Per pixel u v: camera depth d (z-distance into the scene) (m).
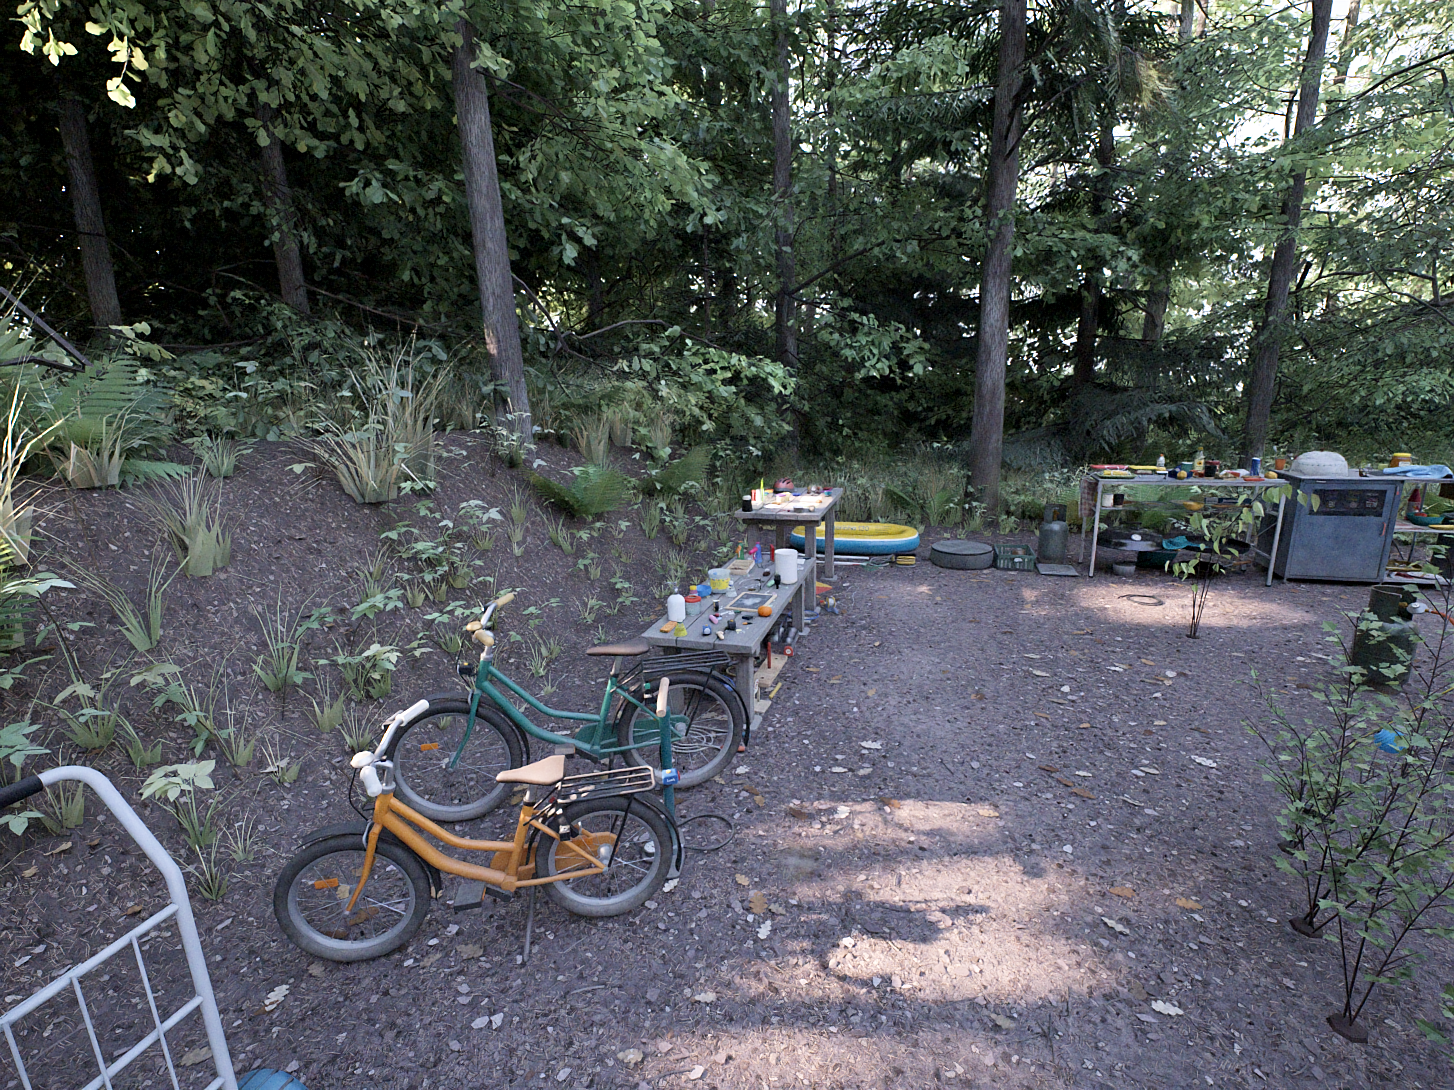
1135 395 7.850
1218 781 2.603
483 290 4.990
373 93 6.130
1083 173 7.881
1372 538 4.778
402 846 1.853
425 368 5.116
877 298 12.106
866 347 7.421
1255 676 2.215
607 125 5.339
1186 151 5.686
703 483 7.687
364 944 1.885
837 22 8.312
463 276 5.814
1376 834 1.715
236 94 4.911
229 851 2.185
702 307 8.660
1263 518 5.370
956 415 10.703
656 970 1.831
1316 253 8.295
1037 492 7.785
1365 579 4.852
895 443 11.750
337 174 6.696
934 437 11.663
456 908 1.742
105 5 4.196
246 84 4.911
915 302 12.108
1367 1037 1.588
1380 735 2.311
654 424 7.399
